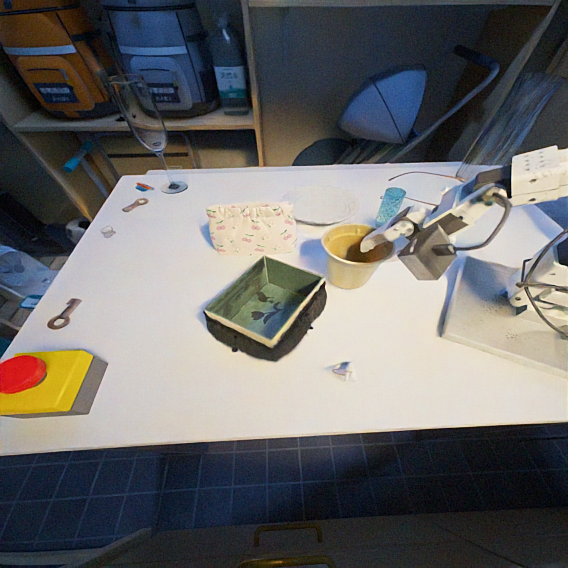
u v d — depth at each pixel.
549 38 1.188
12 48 0.931
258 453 1.012
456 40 1.175
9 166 1.551
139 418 0.301
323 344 0.359
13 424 0.298
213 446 1.027
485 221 0.531
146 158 1.416
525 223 0.526
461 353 0.350
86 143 1.253
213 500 0.924
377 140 1.124
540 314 0.322
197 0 1.038
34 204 1.774
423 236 0.262
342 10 1.079
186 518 0.896
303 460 0.997
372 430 0.293
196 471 0.977
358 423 0.297
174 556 0.595
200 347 0.357
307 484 0.951
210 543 0.670
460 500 0.925
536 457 1.005
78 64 0.994
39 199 1.743
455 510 0.908
